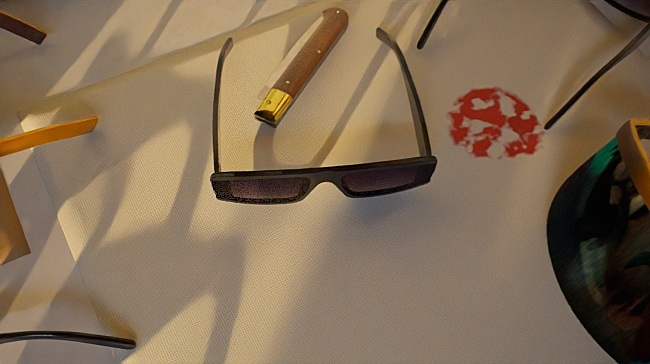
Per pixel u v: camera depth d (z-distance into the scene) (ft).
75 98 1.754
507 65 1.823
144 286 1.491
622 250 1.373
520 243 1.553
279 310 1.466
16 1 1.934
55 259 1.526
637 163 1.368
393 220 1.581
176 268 1.513
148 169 1.646
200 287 1.491
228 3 1.936
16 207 1.593
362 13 1.916
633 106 1.755
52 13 1.911
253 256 1.531
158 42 1.858
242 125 1.715
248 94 1.765
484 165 1.660
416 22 1.900
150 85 1.778
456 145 1.690
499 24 1.898
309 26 1.889
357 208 1.596
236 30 1.883
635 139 1.391
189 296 1.480
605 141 1.698
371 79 1.795
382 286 1.496
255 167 1.652
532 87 1.785
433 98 1.765
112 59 1.826
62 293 1.484
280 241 1.551
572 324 1.455
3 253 1.531
